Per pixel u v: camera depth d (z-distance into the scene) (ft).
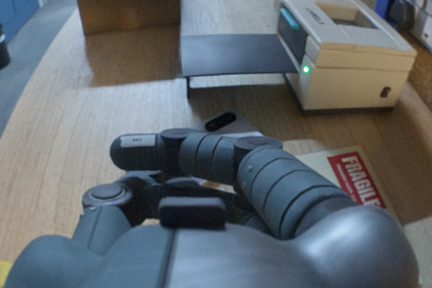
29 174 1.059
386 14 1.502
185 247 0.175
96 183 1.050
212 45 1.397
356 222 0.216
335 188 0.339
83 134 1.220
